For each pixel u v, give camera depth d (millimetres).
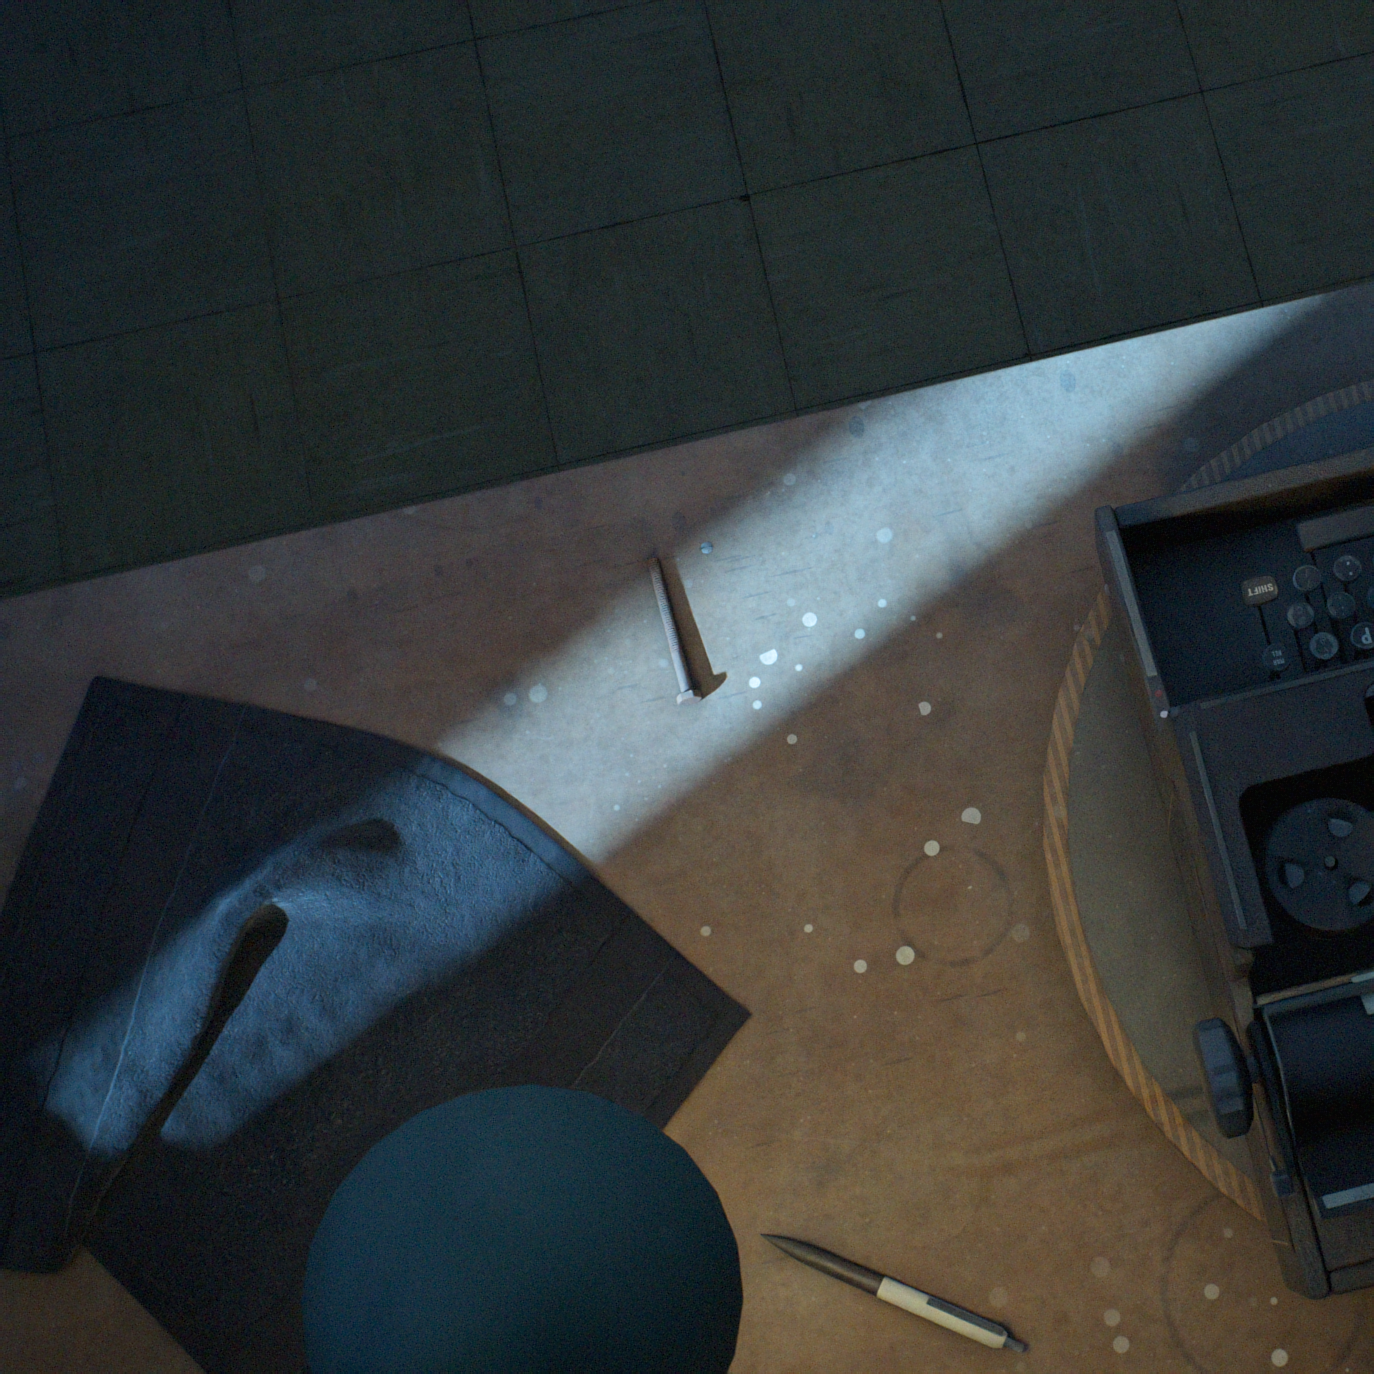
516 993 1060
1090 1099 1047
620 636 1110
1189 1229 1030
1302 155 2123
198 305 2091
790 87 2147
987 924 1069
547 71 2154
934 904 1072
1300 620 974
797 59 2155
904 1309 1022
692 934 1069
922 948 1066
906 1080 1050
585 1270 670
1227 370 1145
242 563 1122
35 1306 1027
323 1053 1054
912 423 1139
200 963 1046
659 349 2075
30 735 1099
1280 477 1024
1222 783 830
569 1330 657
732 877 1076
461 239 2107
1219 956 889
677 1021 1056
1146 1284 1024
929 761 1091
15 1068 1054
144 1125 1038
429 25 2168
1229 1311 1021
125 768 1091
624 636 1110
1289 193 2112
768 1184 1038
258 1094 1049
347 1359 665
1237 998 872
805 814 1084
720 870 1077
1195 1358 1015
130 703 1100
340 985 1062
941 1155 1040
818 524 1124
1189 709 838
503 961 1064
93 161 2131
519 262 2100
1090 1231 1031
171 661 1108
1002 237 2103
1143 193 2114
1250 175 2118
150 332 2084
